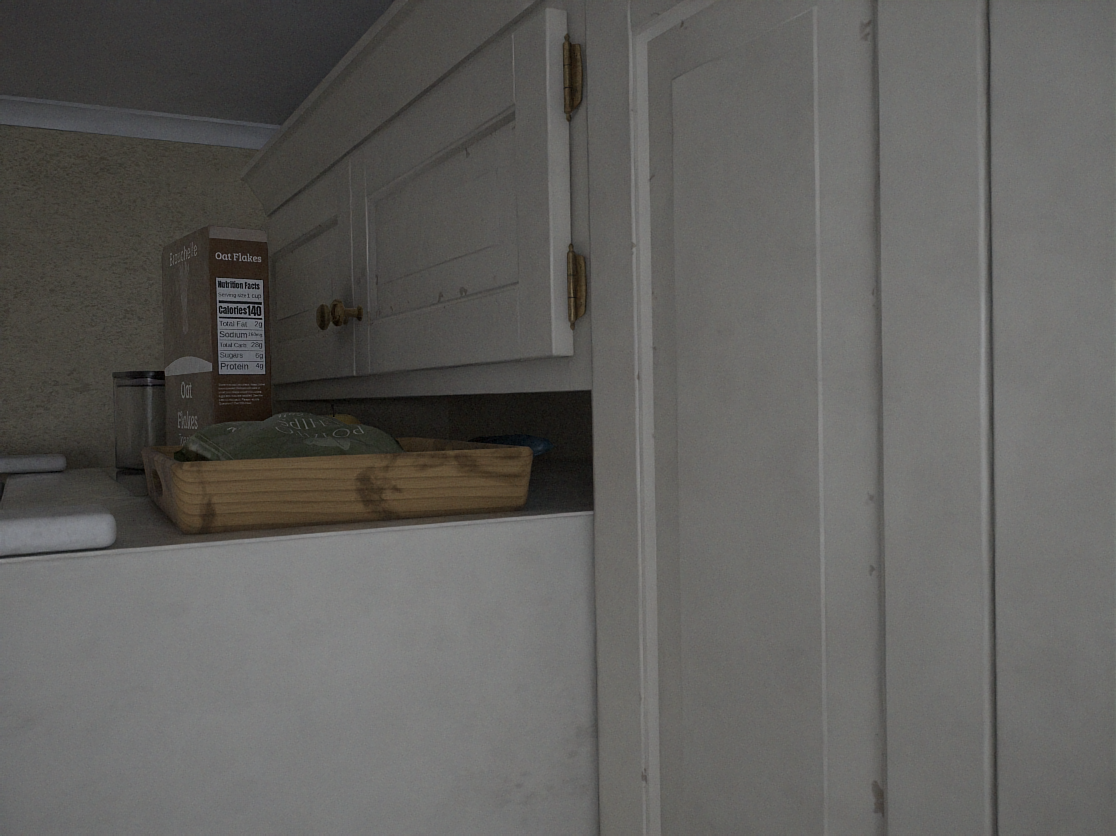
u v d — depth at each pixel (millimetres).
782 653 526
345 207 1200
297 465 675
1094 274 365
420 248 985
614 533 669
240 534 650
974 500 414
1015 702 399
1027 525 392
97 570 586
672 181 605
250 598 628
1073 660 377
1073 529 375
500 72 807
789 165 511
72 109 1496
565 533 734
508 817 715
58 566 576
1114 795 364
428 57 967
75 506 633
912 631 445
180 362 1159
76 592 581
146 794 600
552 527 729
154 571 601
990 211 409
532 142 760
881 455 462
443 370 991
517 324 792
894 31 445
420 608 681
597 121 674
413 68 1001
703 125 574
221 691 620
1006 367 399
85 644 583
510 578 713
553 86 739
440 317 938
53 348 1510
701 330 581
